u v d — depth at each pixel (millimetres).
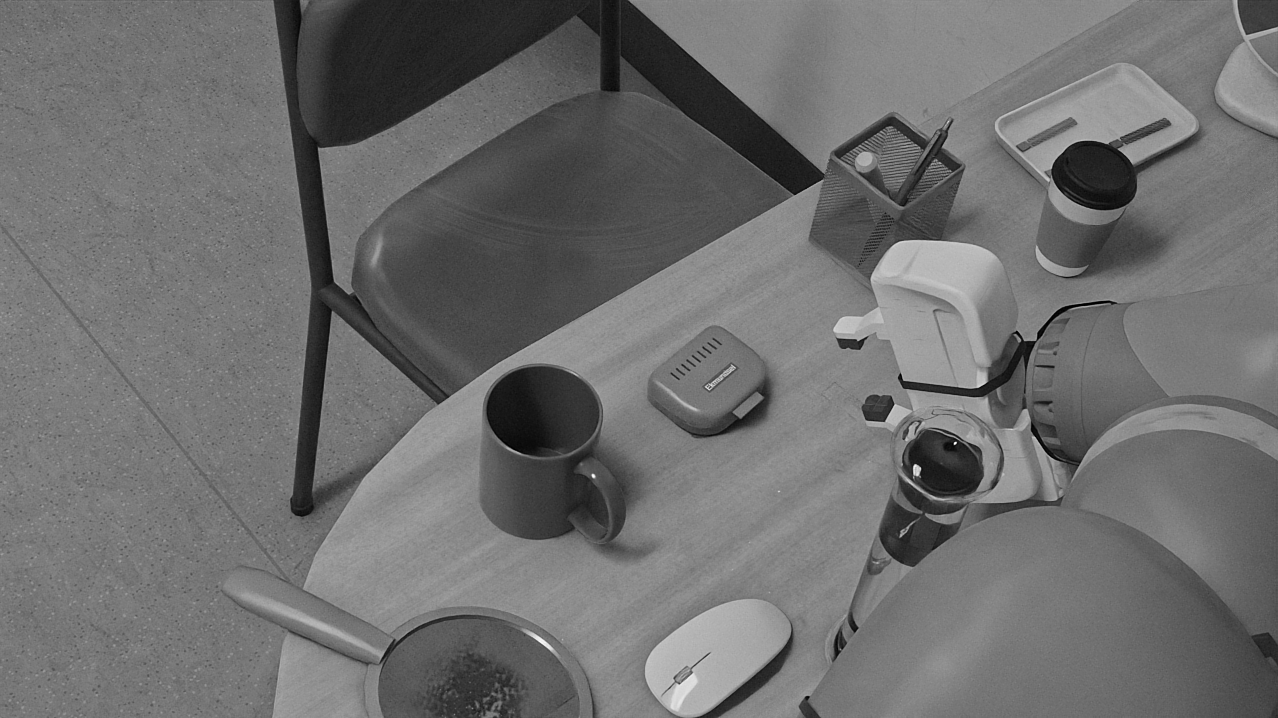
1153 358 1098
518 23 1807
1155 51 1699
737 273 1472
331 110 1660
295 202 2476
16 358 2266
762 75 2487
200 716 1996
